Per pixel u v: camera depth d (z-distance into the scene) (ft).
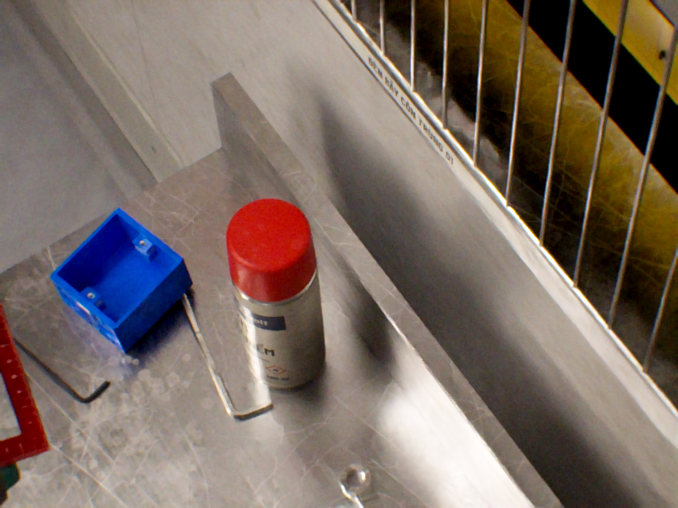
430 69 2.895
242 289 4.148
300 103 5.138
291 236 4.059
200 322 4.706
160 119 7.114
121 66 7.258
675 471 3.969
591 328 2.701
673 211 2.746
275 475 4.486
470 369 5.024
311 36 4.694
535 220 2.749
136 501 4.467
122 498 4.473
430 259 4.804
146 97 7.132
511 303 4.385
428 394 4.362
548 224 2.745
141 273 4.758
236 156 4.862
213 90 4.691
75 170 8.430
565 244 2.726
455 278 4.692
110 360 4.663
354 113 4.717
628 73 2.550
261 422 4.559
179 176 4.929
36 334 4.709
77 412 4.594
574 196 2.767
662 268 2.699
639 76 2.547
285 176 4.531
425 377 4.300
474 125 2.838
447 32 2.598
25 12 8.681
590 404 4.252
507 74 2.884
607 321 2.659
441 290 4.867
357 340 4.661
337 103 4.808
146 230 4.646
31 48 8.781
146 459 4.522
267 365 4.472
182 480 4.490
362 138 4.773
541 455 4.845
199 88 6.198
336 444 4.520
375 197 4.961
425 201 4.571
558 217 2.750
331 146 5.086
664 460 3.996
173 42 6.181
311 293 4.216
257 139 4.589
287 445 4.525
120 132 8.057
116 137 8.220
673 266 2.312
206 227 4.846
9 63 8.752
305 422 4.554
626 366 2.652
